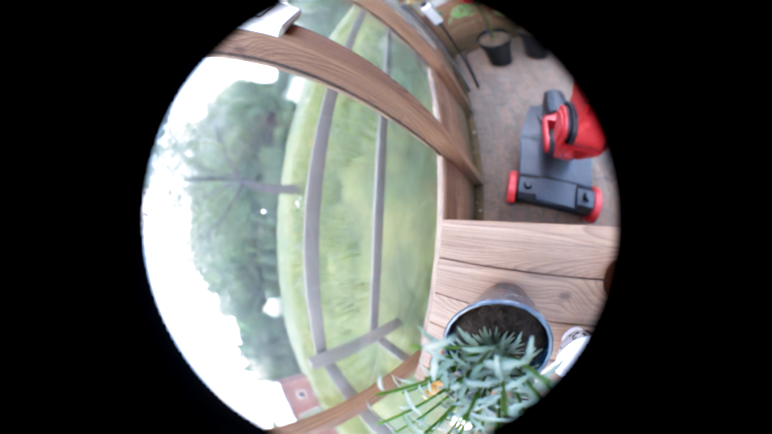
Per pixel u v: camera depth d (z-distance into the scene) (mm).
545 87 398
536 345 88
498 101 720
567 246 139
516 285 204
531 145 517
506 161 760
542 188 487
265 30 61
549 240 169
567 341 74
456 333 184
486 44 473
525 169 566
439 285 349
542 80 392
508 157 747
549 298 151
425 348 72
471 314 176
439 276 352
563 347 74
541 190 492
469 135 956
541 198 495
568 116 142
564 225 146
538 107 416
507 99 662
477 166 932
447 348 86
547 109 323
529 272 198
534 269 187
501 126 749
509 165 748
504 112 707
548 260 167
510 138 714
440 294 346
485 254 271
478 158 921
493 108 765
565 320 110
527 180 517
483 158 887
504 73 606
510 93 628
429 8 247
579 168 312
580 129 123
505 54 460
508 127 709
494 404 50
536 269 184
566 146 220
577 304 99
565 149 233
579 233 120
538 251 185
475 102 866
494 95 731
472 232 297
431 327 350
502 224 246
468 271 297
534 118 465
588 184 279
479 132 887
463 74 884
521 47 379
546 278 165
